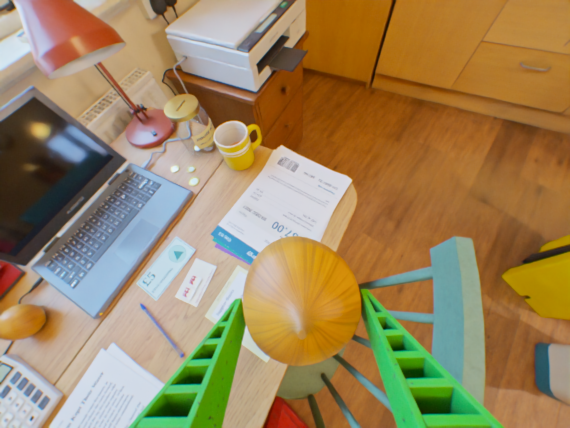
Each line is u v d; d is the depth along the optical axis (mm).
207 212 542
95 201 564
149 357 416
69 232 530
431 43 1312
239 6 755
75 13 303
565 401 815
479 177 1331
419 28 1281
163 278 479
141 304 454
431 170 1380
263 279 109
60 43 293
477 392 243
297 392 604
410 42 1355
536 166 1330
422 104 1627
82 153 526
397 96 1684
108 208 549
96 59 400
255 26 703
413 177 1369
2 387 405
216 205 548
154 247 513
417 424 63
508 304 1034
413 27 1290
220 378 94
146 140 640
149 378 400
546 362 889
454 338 281
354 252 1199
